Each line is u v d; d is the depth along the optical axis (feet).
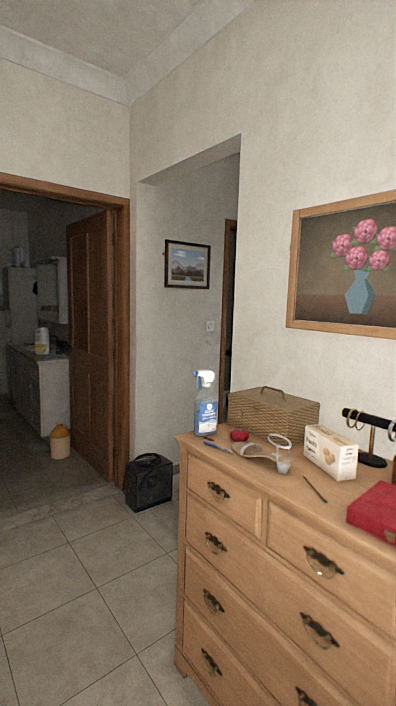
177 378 9.859
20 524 7.848
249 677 3.818
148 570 6.643
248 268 5.576
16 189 7.200
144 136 7.703
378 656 2.675
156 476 9.023
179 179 9.120
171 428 9.948
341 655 2.917
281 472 3.650
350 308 4.276
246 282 5.628
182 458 4.559
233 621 3.939
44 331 12.276
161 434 9.768
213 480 4.059
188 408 10.226
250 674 3.813
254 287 5.503
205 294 10.084
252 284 5.531
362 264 4.132
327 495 3.276
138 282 8.419
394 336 3.870
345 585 2.845
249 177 5.449
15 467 10.333
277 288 5.158
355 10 4.084
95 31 6.349
